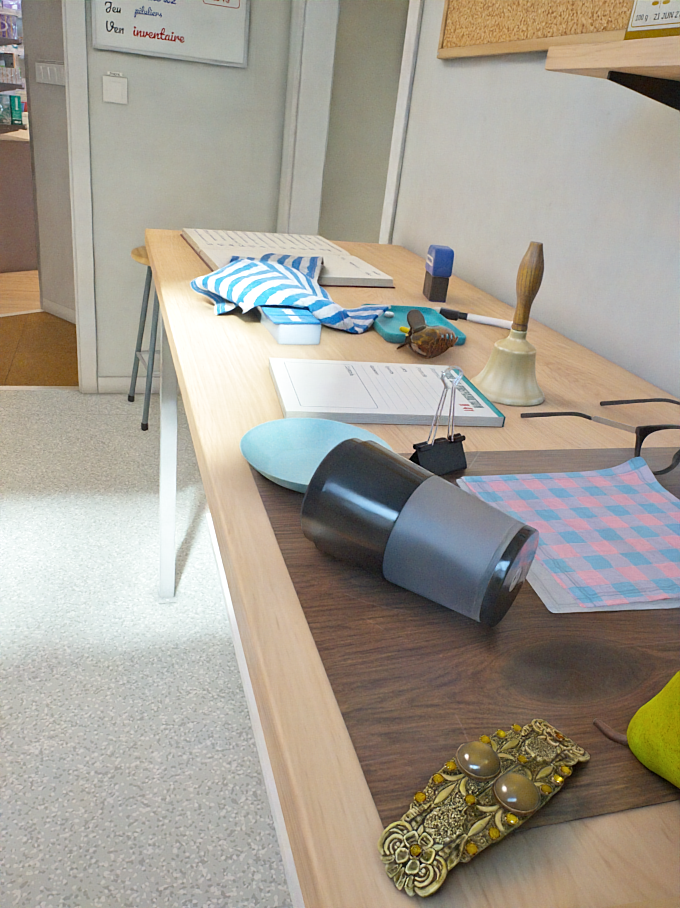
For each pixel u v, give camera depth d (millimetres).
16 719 1427
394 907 262
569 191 1041
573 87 1027
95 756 1369
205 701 1522
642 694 377
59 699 1485
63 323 3771
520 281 737
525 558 406
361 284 1197
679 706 302
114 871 1172
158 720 1463
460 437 590
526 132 1145
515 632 412
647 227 892
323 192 2874
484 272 1284
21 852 1184
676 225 846
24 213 4554
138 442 2601
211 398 686
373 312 979
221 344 840
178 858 1204
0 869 1155
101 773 1336
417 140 1549
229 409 667
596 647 408
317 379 733
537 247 723
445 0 1367
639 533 529
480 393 748
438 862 270
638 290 910
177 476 2402
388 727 338
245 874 1191
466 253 1347
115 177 2651
